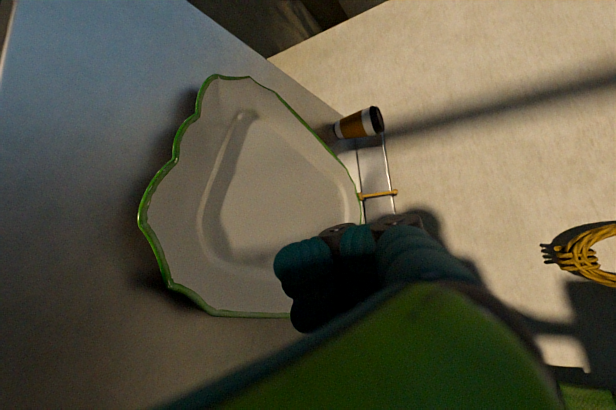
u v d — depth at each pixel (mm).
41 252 134
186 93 232
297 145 376
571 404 369
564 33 495
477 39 568
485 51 557
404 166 600
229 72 287
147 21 211
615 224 390
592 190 441
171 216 183
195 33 254
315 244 70
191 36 249
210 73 262
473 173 530
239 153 272
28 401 121
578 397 370
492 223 501
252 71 325
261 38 1752
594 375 406
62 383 132
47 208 139
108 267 158
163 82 214
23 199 132
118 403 150
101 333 149
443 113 578
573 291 432
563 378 421
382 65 669
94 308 148
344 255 65
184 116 225
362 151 638
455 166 549
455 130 560
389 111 640
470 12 585
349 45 729
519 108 510
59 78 154
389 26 678
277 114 334
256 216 276
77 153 155
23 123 137
